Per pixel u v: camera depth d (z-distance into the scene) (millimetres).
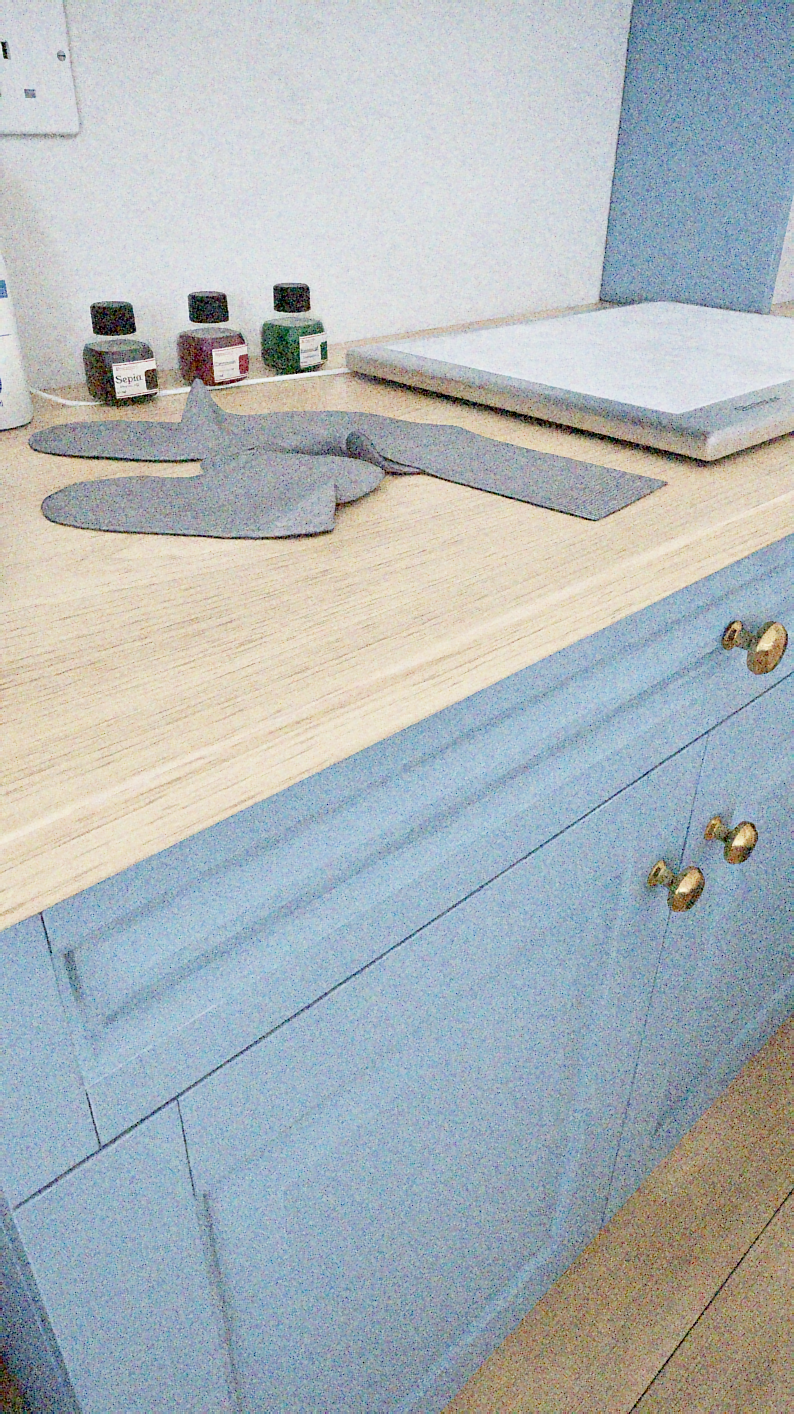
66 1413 476
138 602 375
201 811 294
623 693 520
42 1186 347
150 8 633
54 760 281
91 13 610
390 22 761
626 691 521
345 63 748
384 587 391
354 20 739
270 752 306
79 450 541
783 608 635
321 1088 458
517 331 781
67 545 425
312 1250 521
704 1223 1037
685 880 629
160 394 663
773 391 614
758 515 490
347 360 718
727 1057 1029
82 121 631
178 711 306
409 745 399
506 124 885
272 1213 478
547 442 579
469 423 615
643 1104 865
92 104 632
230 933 367
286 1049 424
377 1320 626
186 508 462
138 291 703
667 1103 944
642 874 641
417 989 486
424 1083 537
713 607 573
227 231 734
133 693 315
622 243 1032
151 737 292
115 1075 352
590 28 911
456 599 382
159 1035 362
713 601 554
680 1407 887
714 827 692
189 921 353
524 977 581
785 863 886
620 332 784
